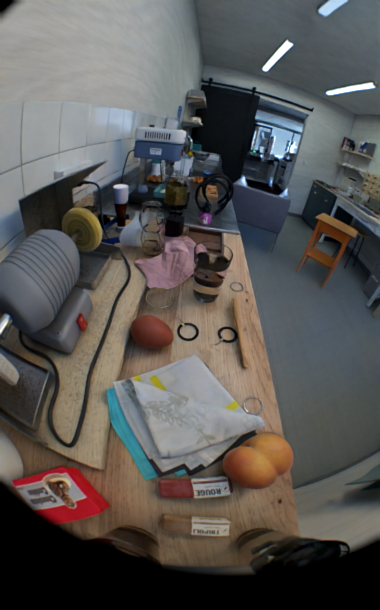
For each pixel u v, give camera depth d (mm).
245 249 2504
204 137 3125
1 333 119
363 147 2714
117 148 770
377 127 2426
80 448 120
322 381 1150
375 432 741
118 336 301
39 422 114
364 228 2836
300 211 4043
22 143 240
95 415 174
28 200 265
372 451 612
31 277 169
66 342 223
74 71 294
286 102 2877
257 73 2544
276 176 6559
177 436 188
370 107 2218
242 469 132
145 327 298
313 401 1011
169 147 754
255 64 2160
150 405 215
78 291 294
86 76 356
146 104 936
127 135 832
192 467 159
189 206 922
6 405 96
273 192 5540
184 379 277
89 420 163
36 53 131
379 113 2255
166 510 86
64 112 344
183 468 156
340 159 3460
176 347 339
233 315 437
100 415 177
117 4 228
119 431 177
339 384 1128
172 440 182
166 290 456
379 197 2331
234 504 112
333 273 2458
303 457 668
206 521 73
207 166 2080
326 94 2559
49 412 137
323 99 2818
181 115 2058
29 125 239
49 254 210
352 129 3097
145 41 561
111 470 119
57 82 258
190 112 2659
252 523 78
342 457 628
